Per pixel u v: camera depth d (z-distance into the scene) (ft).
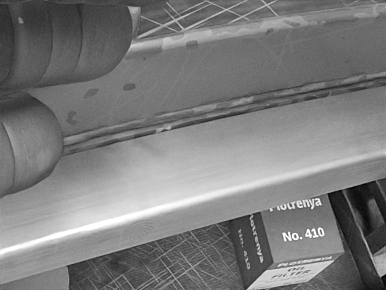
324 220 2.728
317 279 3.128
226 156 0.614
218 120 0.625
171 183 0.599
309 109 0.642
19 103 0.305
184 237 3.111
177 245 3.095
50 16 0.253
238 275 3.086
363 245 3.060
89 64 0.276
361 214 3.791
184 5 0.618
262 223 2.699
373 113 0.652
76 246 0.592
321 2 0.642
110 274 3.017
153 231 0.620
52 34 0.255
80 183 0.589
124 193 0.591
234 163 0.613
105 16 0.268
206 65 0.519
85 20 0.263
